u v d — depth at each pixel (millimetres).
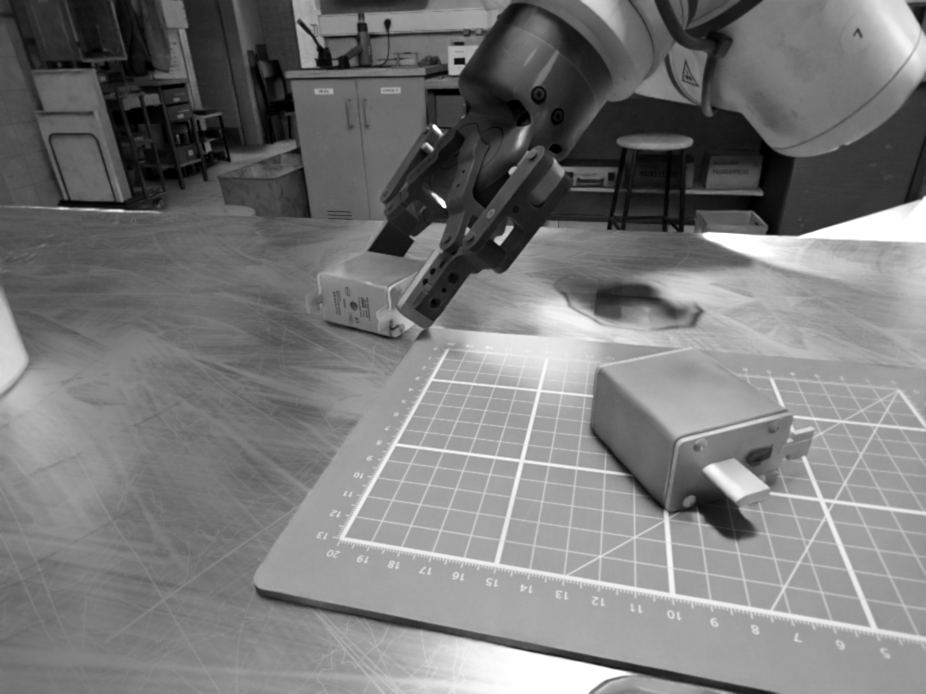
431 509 198
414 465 219
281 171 3267
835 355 288
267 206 3039
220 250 467
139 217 566
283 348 313
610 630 156
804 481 204
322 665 153
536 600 165
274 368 295
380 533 189
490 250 284
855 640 151
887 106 353
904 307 334
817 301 345
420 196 354
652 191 2959
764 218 2783
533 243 457
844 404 245
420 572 175
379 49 3221
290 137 7107
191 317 353
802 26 326
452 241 294
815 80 345
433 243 465
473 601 165
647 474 199
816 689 140
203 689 149
